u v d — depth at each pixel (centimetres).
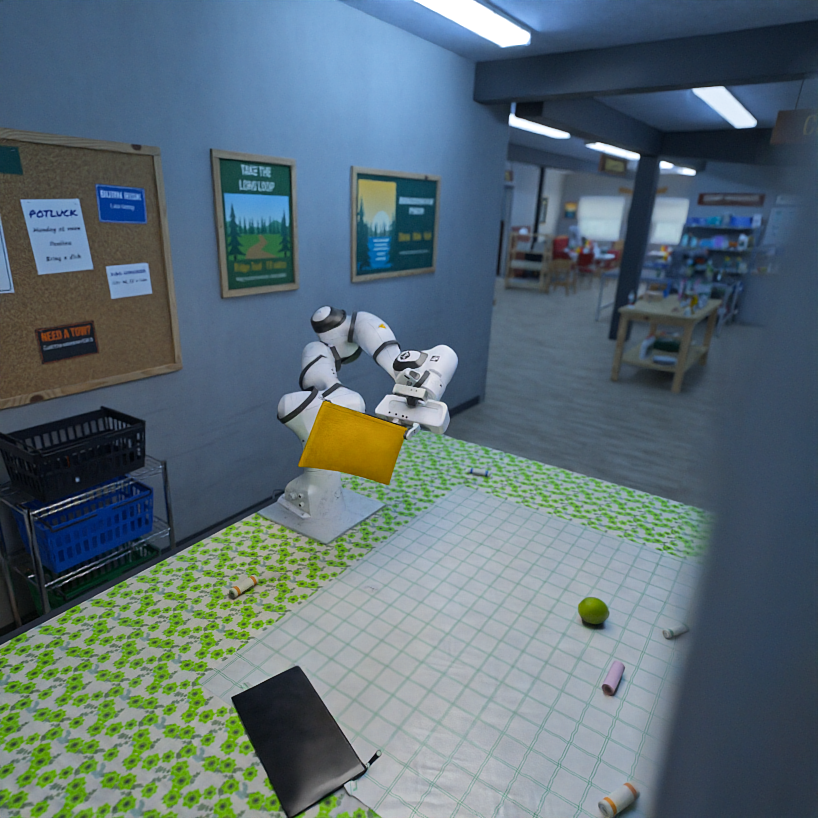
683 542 175.7
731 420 9.7
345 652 127.1
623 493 204.2
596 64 376.9
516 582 153.1
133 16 227.6
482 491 200.9
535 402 563.8
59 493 214.8
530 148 997.1
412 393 147.3
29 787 97.6
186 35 245.6
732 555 10.3
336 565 156.9
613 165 659.4
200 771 100.6
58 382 232.8
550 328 914.4
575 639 134.1
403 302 414.9
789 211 8.6
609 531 179.7
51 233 219.0
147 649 126.2
